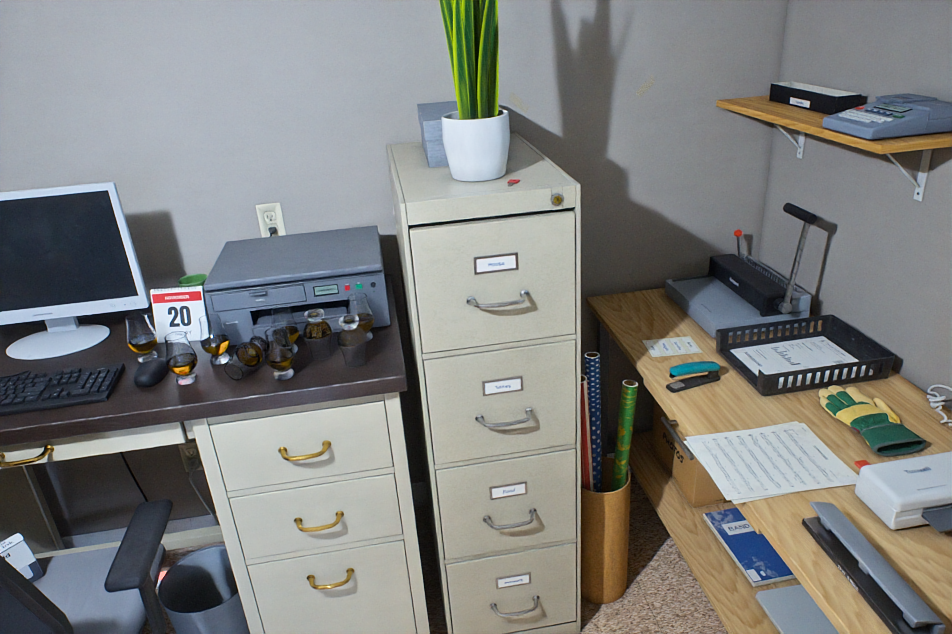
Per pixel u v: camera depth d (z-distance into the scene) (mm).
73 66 1802
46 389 1551
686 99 2099
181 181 1961
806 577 1184
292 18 1838
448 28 1436
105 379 1562
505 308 1536
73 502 2325
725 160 2200
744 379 1771
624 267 2297
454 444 1663
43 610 1182
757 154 2209
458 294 1504
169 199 1976
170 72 1844
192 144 1926
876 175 1760
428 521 2474
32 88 1807
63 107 1837
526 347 1587
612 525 1971
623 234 2248
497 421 1655
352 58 1902
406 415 2396
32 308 1729
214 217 2017
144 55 1818
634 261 2294
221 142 1936
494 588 1875
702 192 2232
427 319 1517
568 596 1932
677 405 1683
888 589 1082
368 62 1913
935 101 1516
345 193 2050
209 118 1906
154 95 1860
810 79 1972
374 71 1925
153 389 1551
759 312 1996
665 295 2269
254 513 1656
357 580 1792
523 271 1507
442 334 1537
